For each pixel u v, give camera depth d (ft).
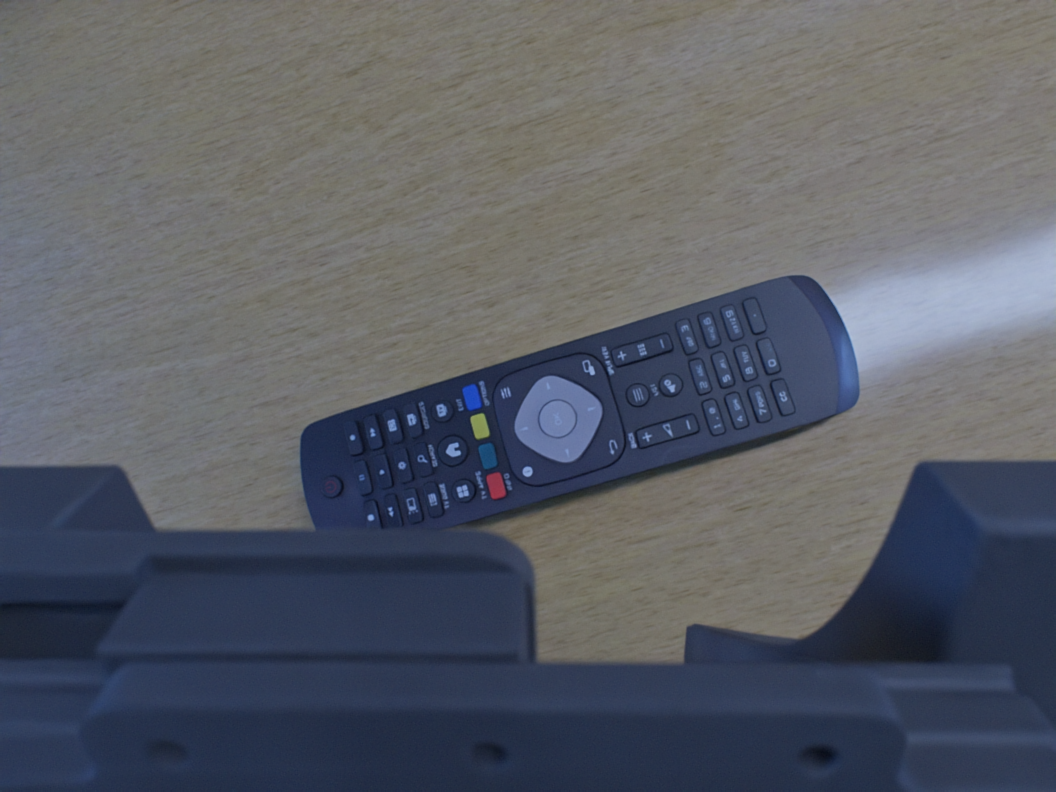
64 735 0.165
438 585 0.177
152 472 0.980
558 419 0.833
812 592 0.844
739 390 0.815
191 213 1.026
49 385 1.020
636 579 0.873
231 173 1.025
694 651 0.518
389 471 0.857
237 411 0.975
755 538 0.861
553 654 0.875
